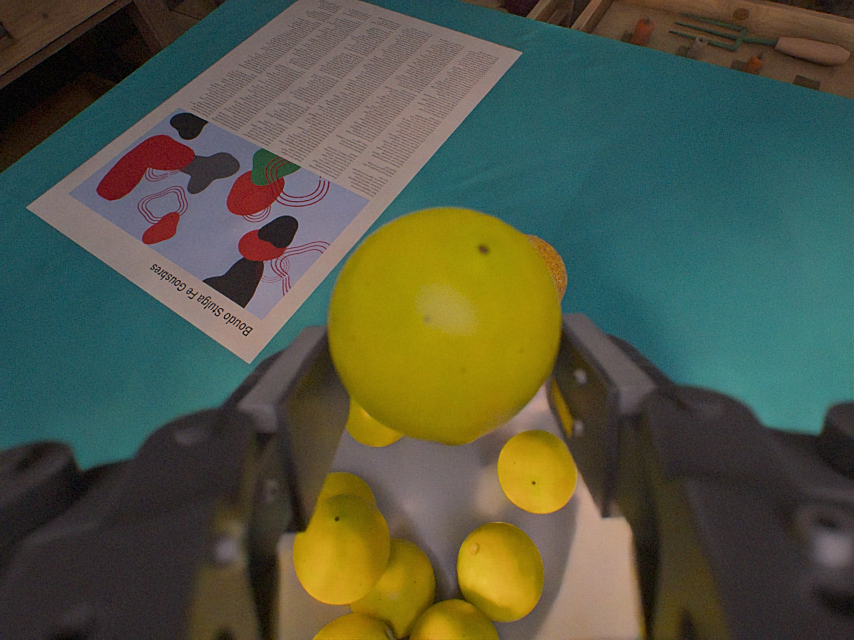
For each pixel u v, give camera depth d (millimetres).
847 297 323
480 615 205
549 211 377
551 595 236
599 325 325
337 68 486
